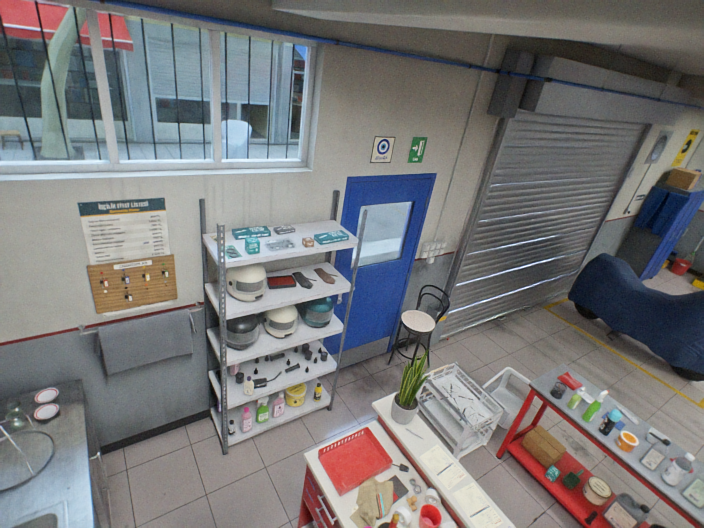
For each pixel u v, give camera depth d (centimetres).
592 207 535.8
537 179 426.9
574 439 371.1
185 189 228.0
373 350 420.5
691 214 656.8
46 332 224.7
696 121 599.9
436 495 199.0
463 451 338.3
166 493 273.7
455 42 281.5
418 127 301.7
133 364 254.8
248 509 272.7
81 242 211.5
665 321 468.5
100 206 207.7
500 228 431.5
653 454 241.0
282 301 260.8
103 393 264.9
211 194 238.0
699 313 433.5
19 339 218.5
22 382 231.3
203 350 293.8
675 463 232.1
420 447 210.8
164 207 226.2
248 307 249.5
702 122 615.3
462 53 289.9
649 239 653.1
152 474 283.5
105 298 232.3
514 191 412.8
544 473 311.0
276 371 315.8
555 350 490.7
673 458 255.8
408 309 418.8
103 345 236.8
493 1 101.4
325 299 298.5
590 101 360.6
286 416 330.3
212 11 192.7
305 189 273.2
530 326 529.9
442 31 271.0
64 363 239.6
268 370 315.4
